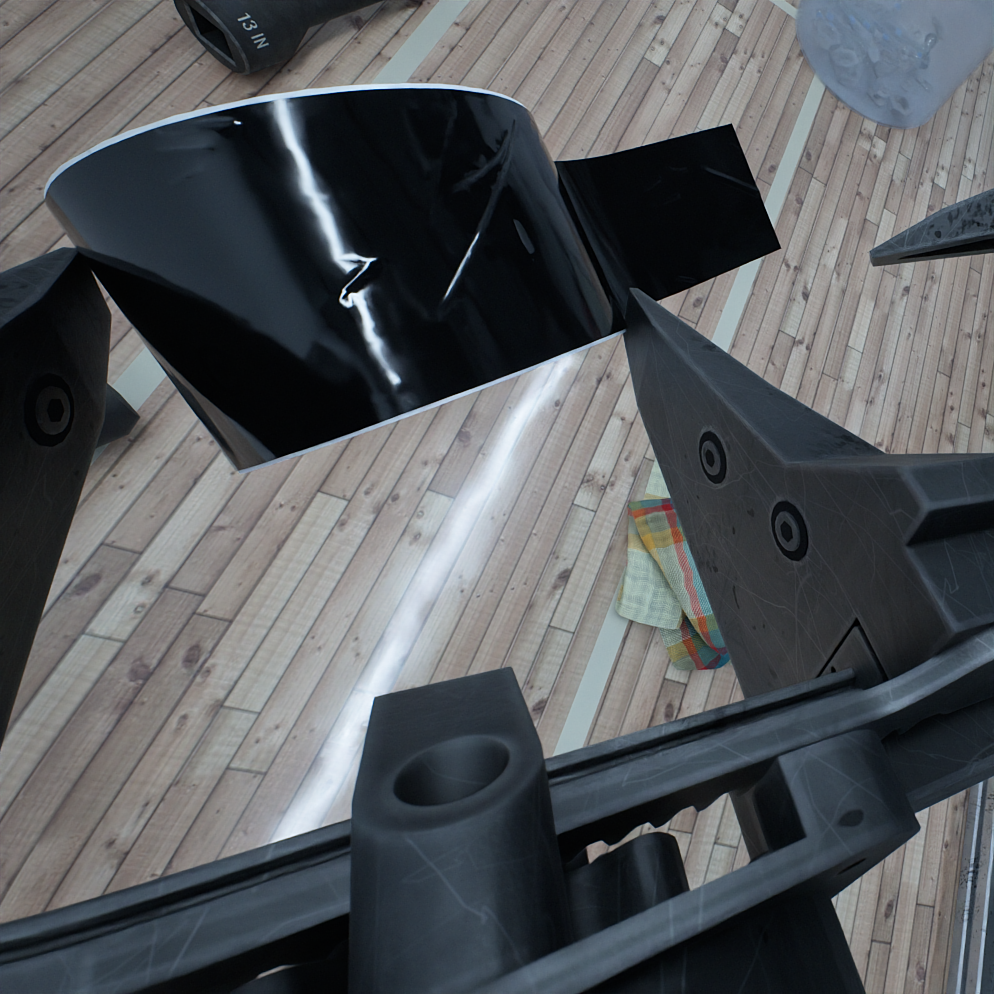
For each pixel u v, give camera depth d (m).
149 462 0.302
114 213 0.073
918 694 0.065
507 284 0.088
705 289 0.471
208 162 0.071
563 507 0.381
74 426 0.079
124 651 0.281
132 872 0.264
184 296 0.076
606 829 0.051
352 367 0.079
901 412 0.523
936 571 0.068
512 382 0.388
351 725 0.307
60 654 0.272
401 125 0.079
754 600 0.099
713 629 0.378
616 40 0.501
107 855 0.262
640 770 0.052
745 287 0.488
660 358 0.109
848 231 0.555
